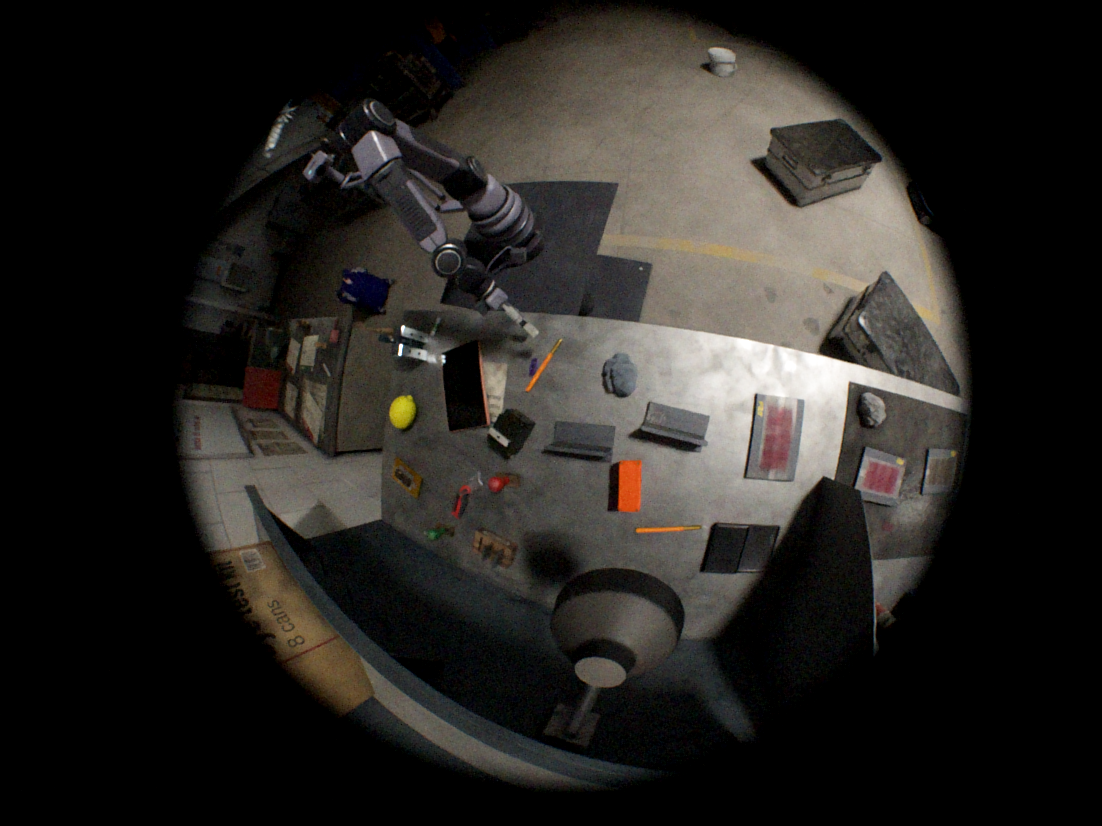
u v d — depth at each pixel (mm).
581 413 594
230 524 356
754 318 1281
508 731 141
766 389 484
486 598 562
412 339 682
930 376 635
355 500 855
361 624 336
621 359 546
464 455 674
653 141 1503
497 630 460
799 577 384
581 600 199
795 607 347
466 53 2419
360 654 174
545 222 831
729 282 1330
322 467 996
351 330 1178
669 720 248
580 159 1659
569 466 593
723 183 1349
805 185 1007
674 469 529
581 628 182
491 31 2087
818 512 406
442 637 393
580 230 837
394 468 726
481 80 2269
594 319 600
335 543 542
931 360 633
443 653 352
